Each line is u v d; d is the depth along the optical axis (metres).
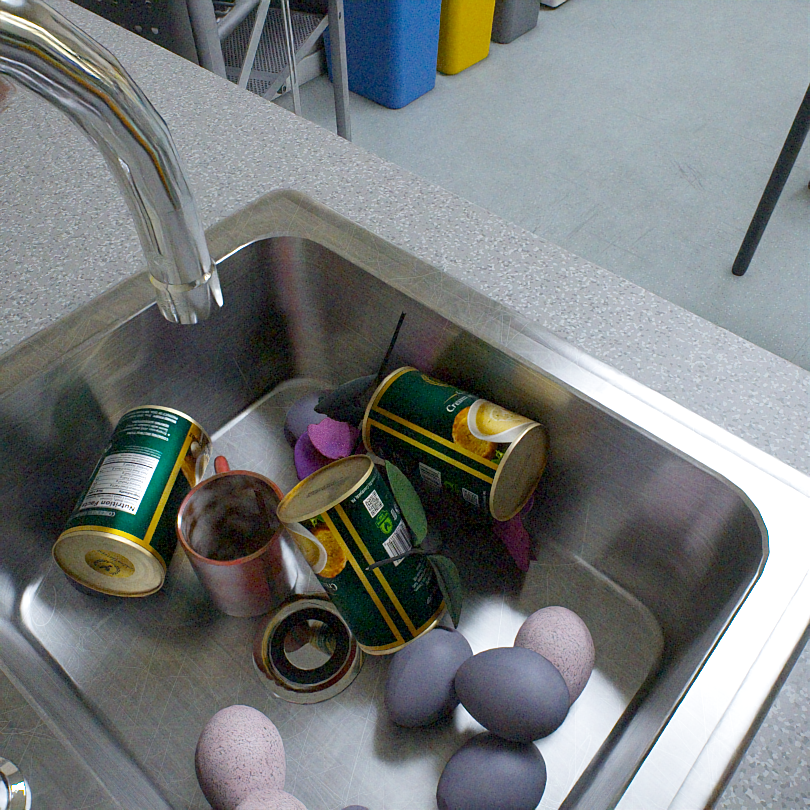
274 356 0.748
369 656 0.597
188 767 0.546
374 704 0.574
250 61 1.430
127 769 0.493
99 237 0.658
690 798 0.375
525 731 0.489
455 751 0.553
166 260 0.275
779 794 0.379
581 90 2.587
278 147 0.745
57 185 0.706
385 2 2.245
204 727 0.522
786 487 0.491
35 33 0.197
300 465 0.668
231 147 0.745
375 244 0.645
